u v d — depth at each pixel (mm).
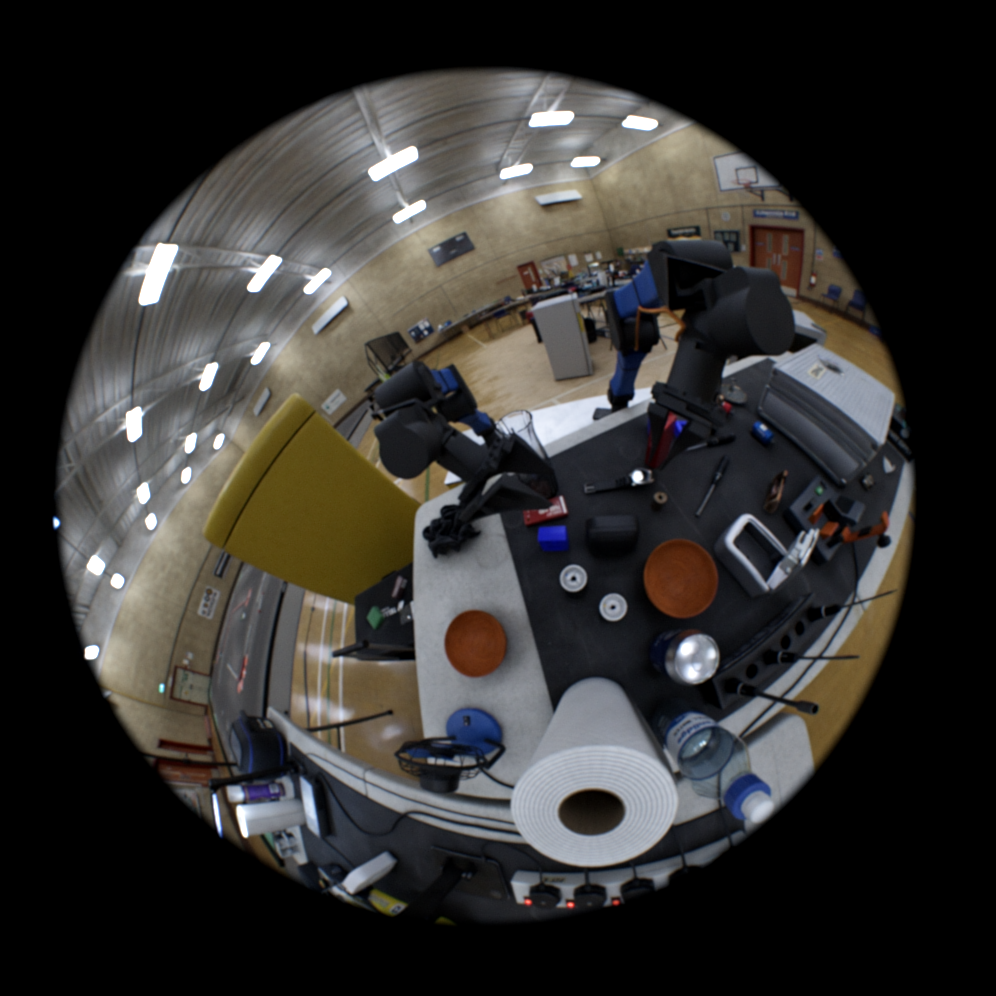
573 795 57
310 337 7021
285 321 5848
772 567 148
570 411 745
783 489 177
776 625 96
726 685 101
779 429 209
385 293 6692
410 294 7034
